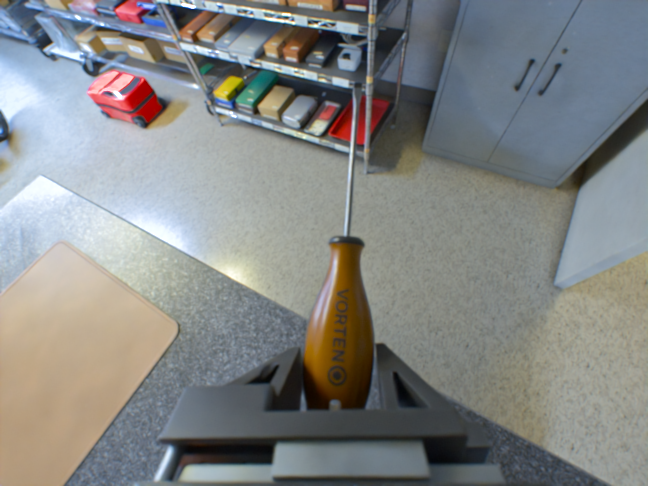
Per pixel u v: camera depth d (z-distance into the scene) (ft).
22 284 1.588
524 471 0.983
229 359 1.273
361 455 0.240
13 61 9.706
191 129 6.935
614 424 3.448
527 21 3.336
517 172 5.045
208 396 0.297
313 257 4.959
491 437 1.036
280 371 0.370
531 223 4.763
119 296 1.480
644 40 3.010
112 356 1.338
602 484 0.945
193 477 0.257
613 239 3.362
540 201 4.929
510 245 4.632
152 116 7.207
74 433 1.205
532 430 3.516
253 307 1.371
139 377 1.279
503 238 4.701
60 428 1.221
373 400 1.134
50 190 1.919
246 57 4.629
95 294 1.503
